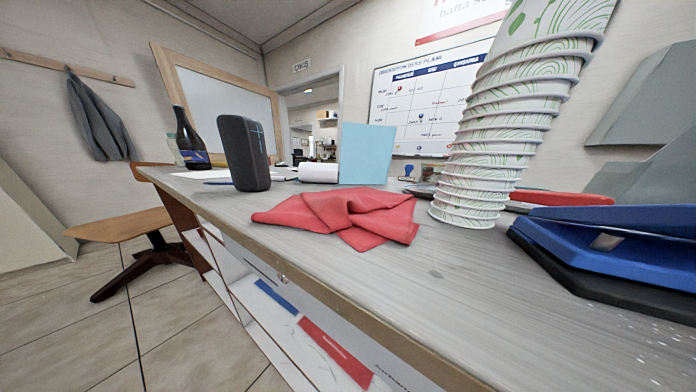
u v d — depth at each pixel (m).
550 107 0.132
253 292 0.527
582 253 0.099
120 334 0.676
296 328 0.424
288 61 1.765
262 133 0.288
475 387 0.060
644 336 0.075
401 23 1.123
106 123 1.167
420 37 1.090
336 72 1.497
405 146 1.371
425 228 0.182
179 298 0.850
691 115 0.639
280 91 2.004
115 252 1.197
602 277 0.101
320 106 3.789
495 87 0.141
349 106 1.544
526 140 0.141
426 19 1.044
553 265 0.113
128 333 0.681
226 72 1.559
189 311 0.784
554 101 0.131
